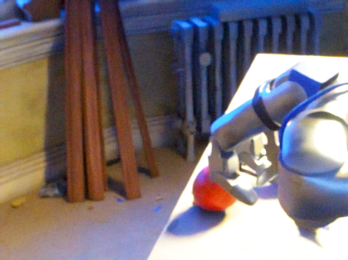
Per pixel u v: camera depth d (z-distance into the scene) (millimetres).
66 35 3201
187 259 1176
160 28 3627
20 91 3246
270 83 996
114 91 3265
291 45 3664
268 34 3670
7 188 3291
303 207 818
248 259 1179
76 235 3064
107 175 3537
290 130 861
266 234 1245
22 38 3158
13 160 3309
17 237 3039
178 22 3497
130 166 3320
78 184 3289
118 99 3275
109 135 3650
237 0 3722
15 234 3059
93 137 3279
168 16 3612
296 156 821
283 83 951
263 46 3609
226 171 1034
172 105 3803
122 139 3295
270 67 1972
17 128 3283
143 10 3554
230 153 1036
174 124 3639
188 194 1361
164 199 3343
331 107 898
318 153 821
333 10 3955
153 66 3693
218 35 3495
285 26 3634
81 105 3256
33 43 3203
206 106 3602
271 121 976
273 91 961
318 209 815
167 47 3688
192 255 1186
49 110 3383
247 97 1782
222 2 3586
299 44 3695
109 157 3674
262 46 3607
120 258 2923
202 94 3575
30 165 3360
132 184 3328
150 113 3771
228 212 1306
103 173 3378
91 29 3222
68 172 3274
